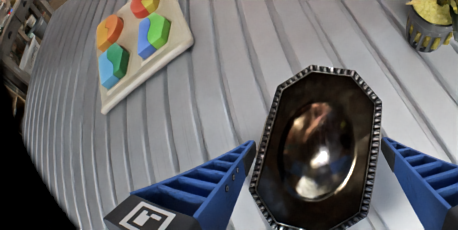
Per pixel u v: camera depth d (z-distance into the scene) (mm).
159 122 170
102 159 123
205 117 179
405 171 102
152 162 139
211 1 298
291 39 236
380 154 156
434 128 166
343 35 236
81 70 200
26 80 583
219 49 244
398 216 119
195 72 211
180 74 209
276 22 267
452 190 71
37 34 963
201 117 178
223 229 62
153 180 131
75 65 205
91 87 184
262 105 189
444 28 173
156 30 219
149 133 160
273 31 244
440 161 100
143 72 186
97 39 204
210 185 74
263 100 200
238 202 128
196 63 219
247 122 178
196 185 73
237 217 119
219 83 204
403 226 113
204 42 237
